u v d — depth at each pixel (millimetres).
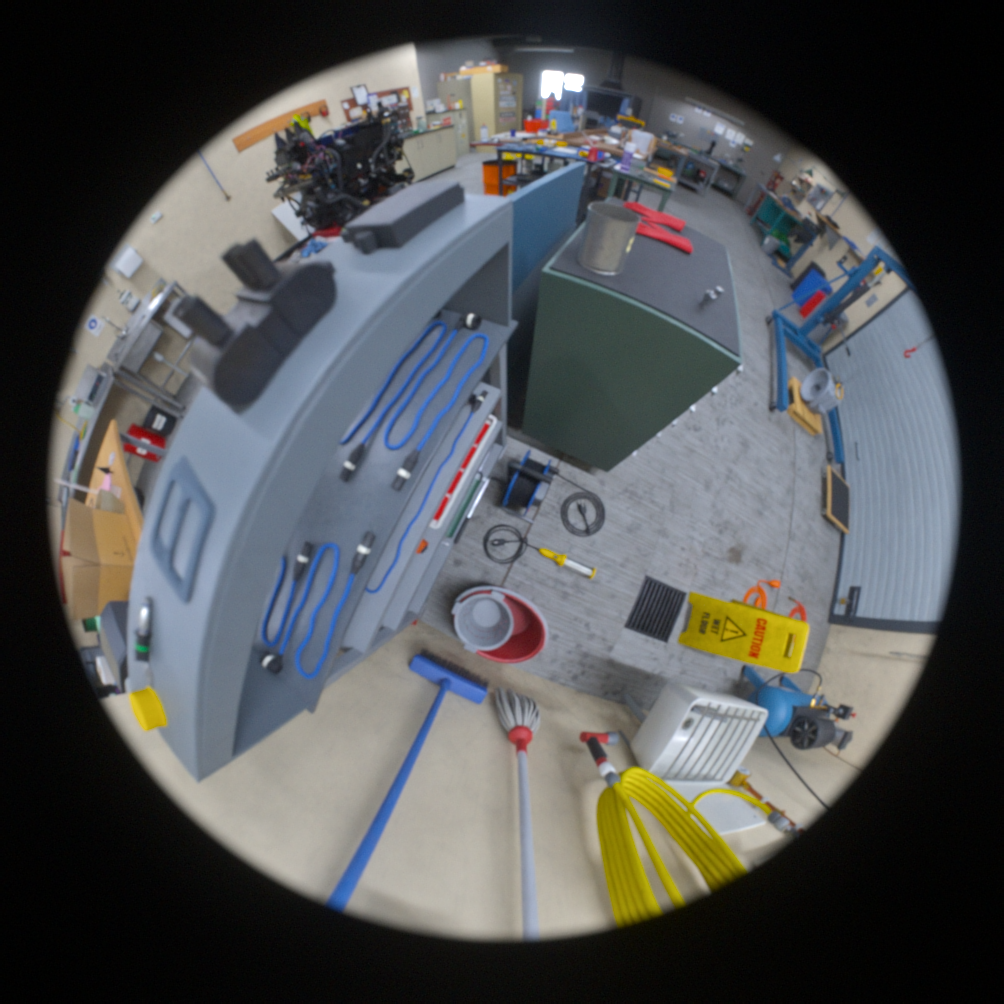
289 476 186
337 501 424
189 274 1089
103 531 241
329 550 403
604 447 976
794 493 1265
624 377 597
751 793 307
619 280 409
